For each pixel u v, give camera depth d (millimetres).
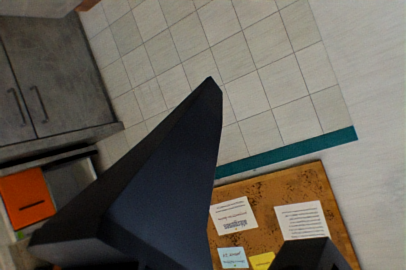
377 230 1291
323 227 1379
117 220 104
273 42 1350
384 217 1270
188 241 130
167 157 124
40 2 387
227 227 1610
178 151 129
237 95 1470
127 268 109
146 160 115
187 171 132
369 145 1250
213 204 1627
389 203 1253
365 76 1215
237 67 1446
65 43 1742
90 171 1864
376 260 1313
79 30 1823
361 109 1241
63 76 1685
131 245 107
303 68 1312
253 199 1515
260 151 1465
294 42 1310
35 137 1510
